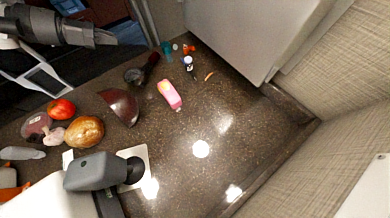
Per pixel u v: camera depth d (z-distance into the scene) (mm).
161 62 515
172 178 328
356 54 212
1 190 290
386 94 208
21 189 323
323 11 191
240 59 299
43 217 181
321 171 179
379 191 103
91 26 357
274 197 206
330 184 149
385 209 91
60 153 366
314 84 295
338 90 262
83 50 1930
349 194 120
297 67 306
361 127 195
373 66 203
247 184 277
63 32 323
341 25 208
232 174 327
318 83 287
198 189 315
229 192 309
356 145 171
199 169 335
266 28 208
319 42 245
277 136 365
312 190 161
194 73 482
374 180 113
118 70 505
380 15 172
